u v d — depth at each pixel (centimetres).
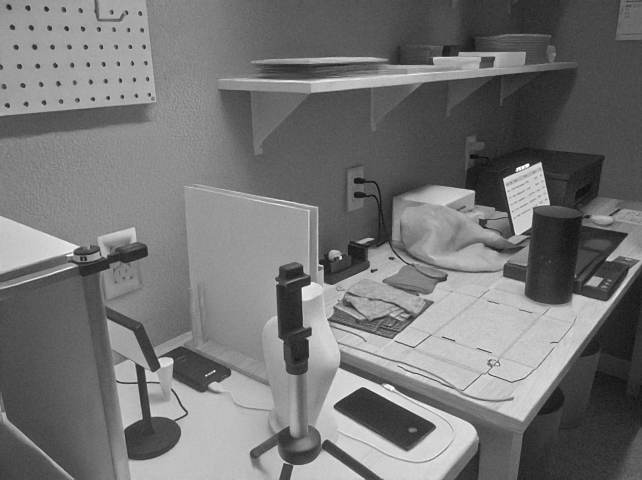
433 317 116.9
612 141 208.3
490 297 126.0
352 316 115.1
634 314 219.0
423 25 162.1
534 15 214.2
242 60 112.2
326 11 128.8
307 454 64.3
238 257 96.8
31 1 77.8
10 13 76.1
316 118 133.2
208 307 105.0
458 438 80.9
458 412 96.3
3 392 81.2
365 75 117.3
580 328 112.2
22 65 78.5
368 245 141.6
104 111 91.7
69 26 82.5
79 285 56.3
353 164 148.3
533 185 169.0
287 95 110.8
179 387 94.1
